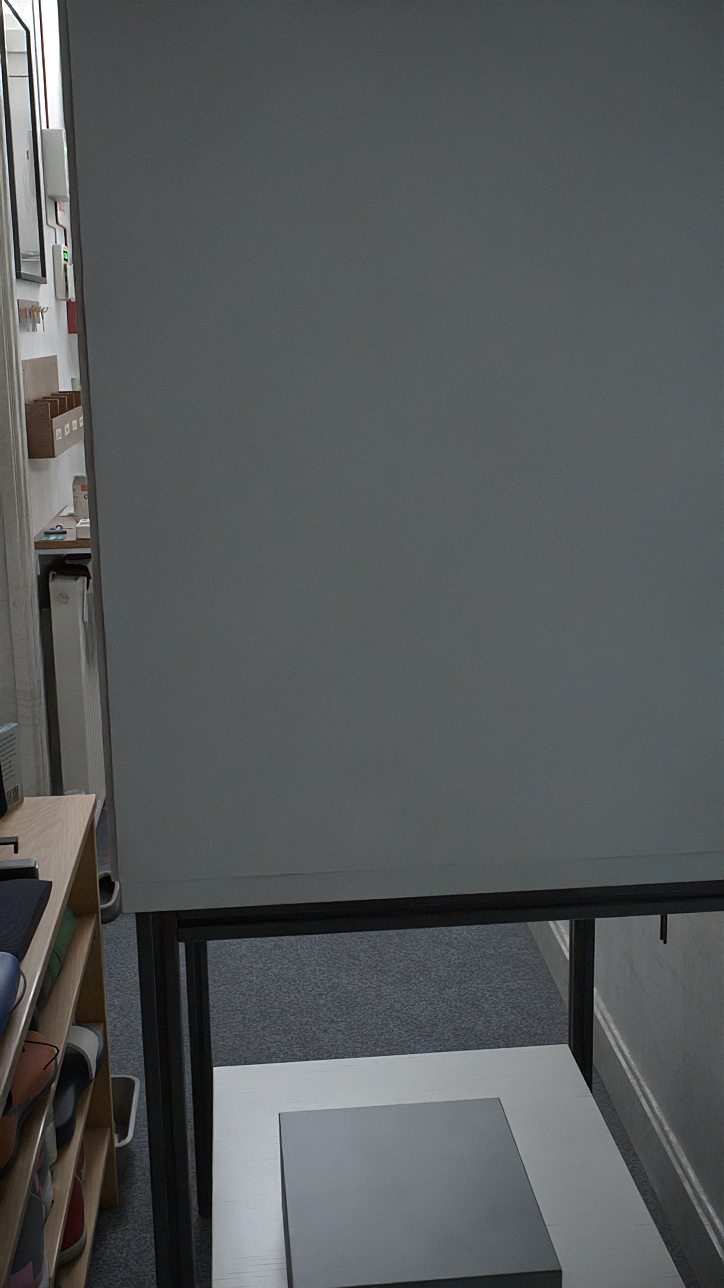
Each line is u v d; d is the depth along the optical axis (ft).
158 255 3.322
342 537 3.505
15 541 9.958
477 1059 7.033
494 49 3.297
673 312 3.465
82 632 10.740
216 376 3.393
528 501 3.530
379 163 3.326
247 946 10.167
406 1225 5.070
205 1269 6.685
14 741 6.565
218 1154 6.268
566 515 3.547
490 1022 8.993
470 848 3.711
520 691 3.633
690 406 3.518
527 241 3.396
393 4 3.255
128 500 3.436
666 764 3.713
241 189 3.309
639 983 7.560
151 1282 6.602
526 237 3.394
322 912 3.790
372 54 3.273
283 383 3.412
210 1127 6.967
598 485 3.538
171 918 3.728
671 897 3.878
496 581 3.566
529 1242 4.963
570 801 3.709
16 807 6.608
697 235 3.431
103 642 3.523
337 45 3.262
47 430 10.213
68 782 10.828
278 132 3.290
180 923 3.758
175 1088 3.832
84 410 3.400
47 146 11.842
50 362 11.670
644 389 3.498
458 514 3.520
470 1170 5.392
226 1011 9.206
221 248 3.332
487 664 3.609
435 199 3.355
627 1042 7.859
